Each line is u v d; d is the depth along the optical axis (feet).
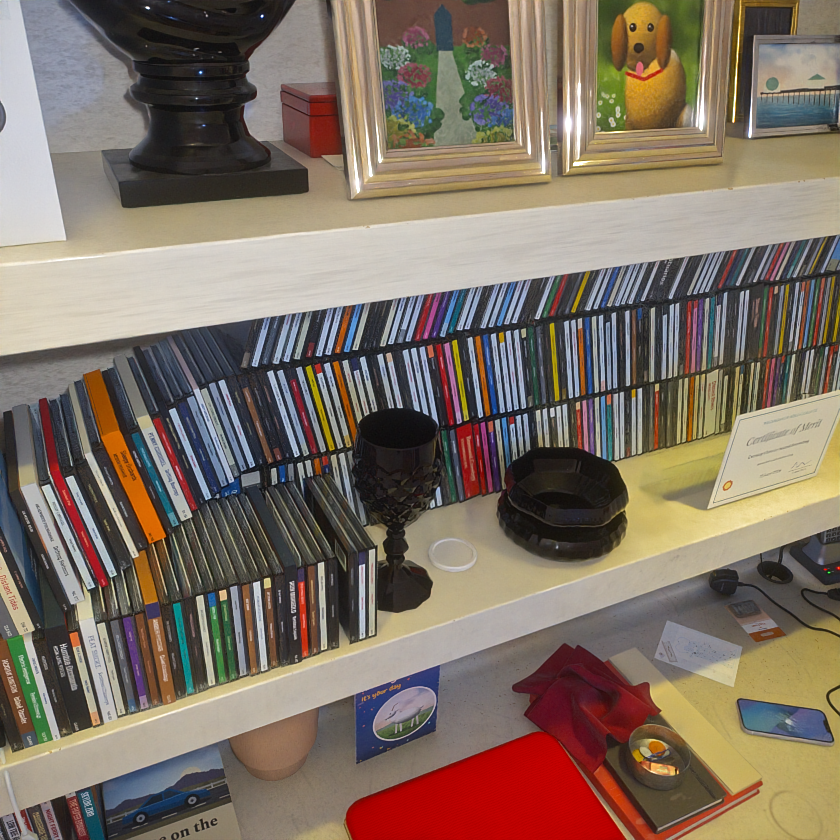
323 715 4.300
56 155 2.546
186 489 2.619
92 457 2.227
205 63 2.027
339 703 4.373
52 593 2.295
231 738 3.805
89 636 2.247
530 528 3.284
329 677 2.702
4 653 2.154
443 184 2.250
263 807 3.825
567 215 2.228
